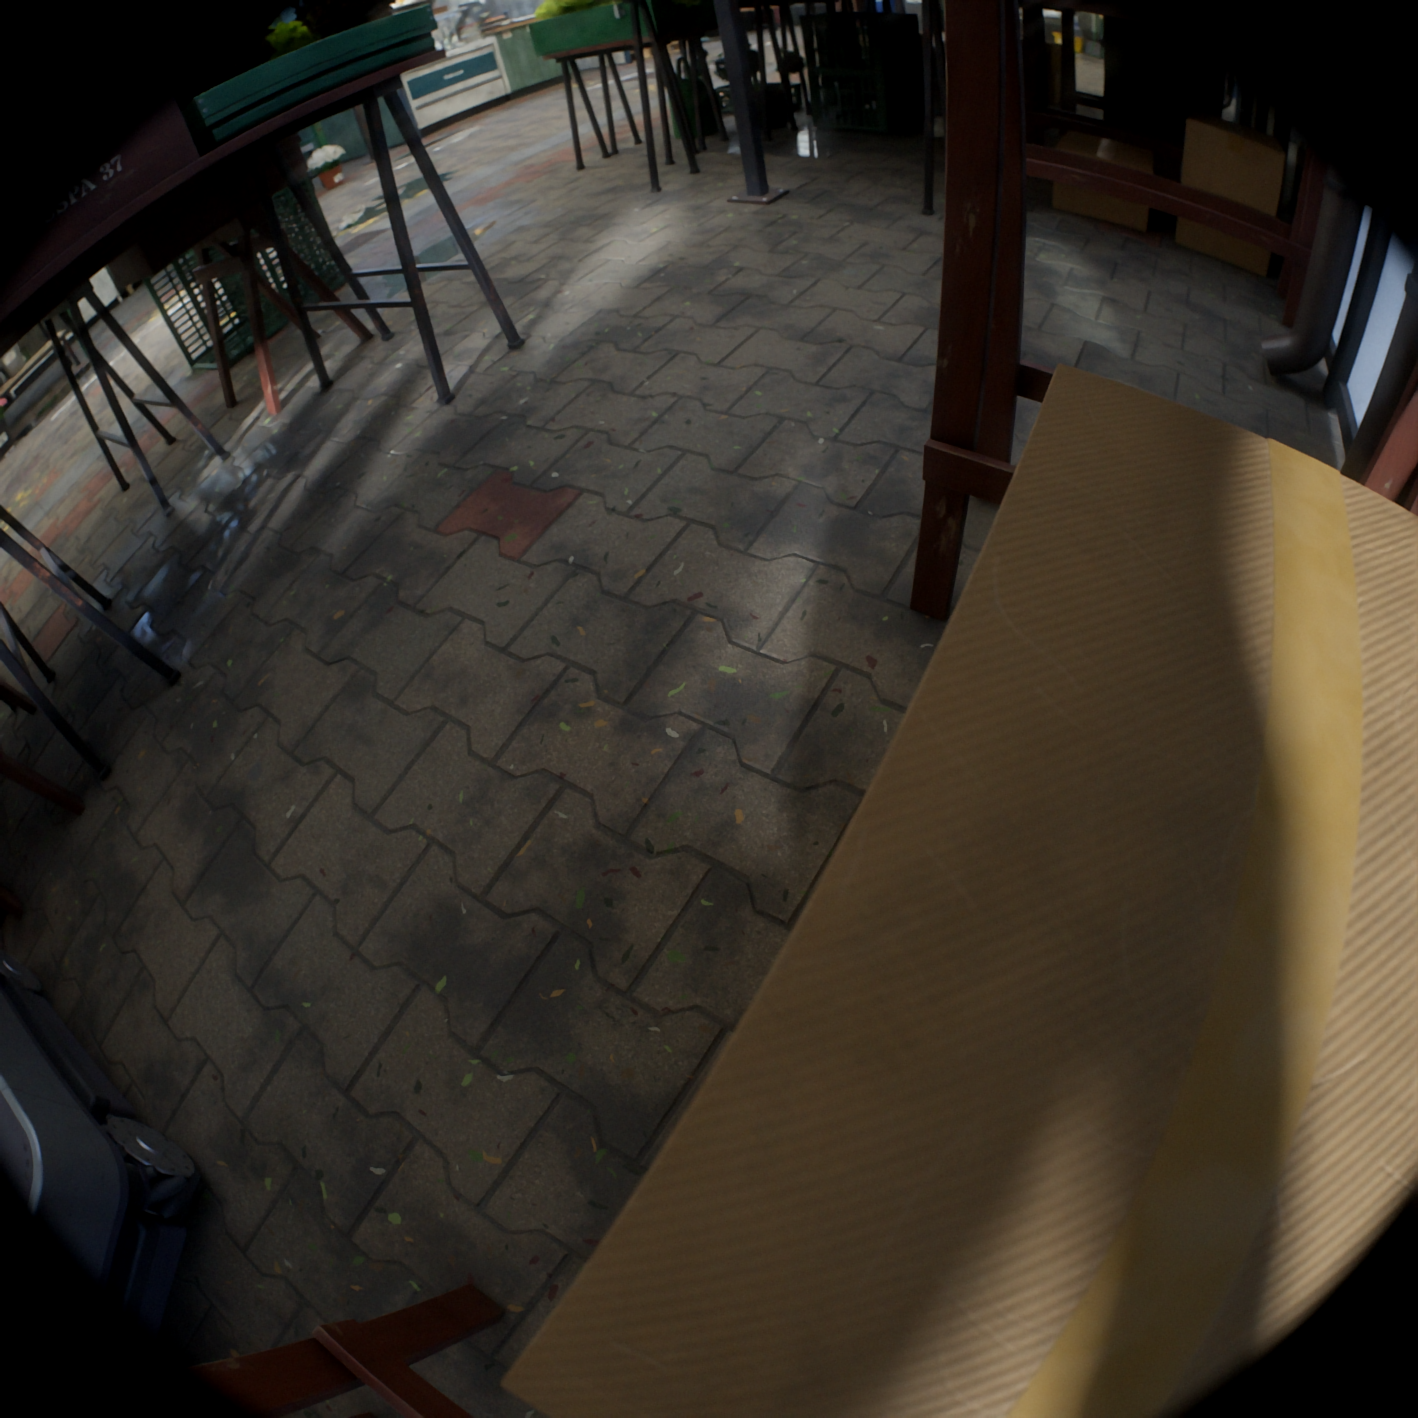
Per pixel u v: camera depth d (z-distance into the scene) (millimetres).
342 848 841
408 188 2960
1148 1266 134
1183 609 244
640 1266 159
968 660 246
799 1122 177
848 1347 139
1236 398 1089
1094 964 186
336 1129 650
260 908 810
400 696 955
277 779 914
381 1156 632
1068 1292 136
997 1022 183
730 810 798
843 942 203
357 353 1645
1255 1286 119
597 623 967
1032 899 200
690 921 738
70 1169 405
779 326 1337
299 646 1047
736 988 694
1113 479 286
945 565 825
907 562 951
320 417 1472
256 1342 495
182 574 1245
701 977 705
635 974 716
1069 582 258
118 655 1155
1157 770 213
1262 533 259
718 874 761
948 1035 184
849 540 984
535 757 870
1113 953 186
